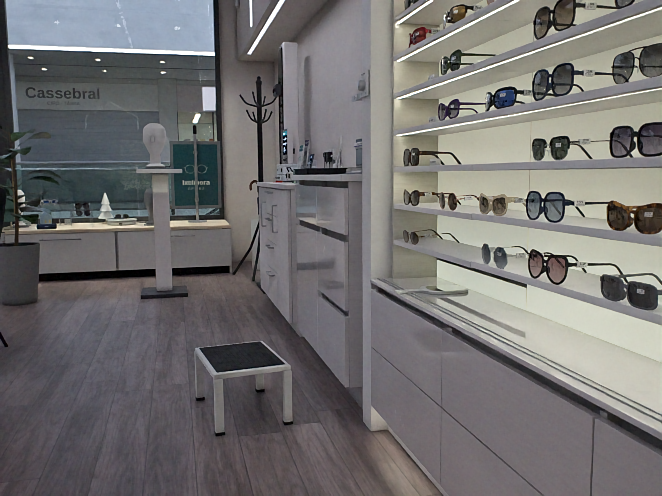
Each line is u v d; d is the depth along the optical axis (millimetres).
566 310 1481
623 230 1054
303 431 2248
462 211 1674
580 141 1194
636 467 931
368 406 2258
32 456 2066
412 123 2133
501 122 1619
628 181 1264
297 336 3570
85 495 1810
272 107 6583
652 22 1067
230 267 5886
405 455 2050
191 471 1951
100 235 5564
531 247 1617
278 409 2461
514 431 1269
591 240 1383
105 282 5442
